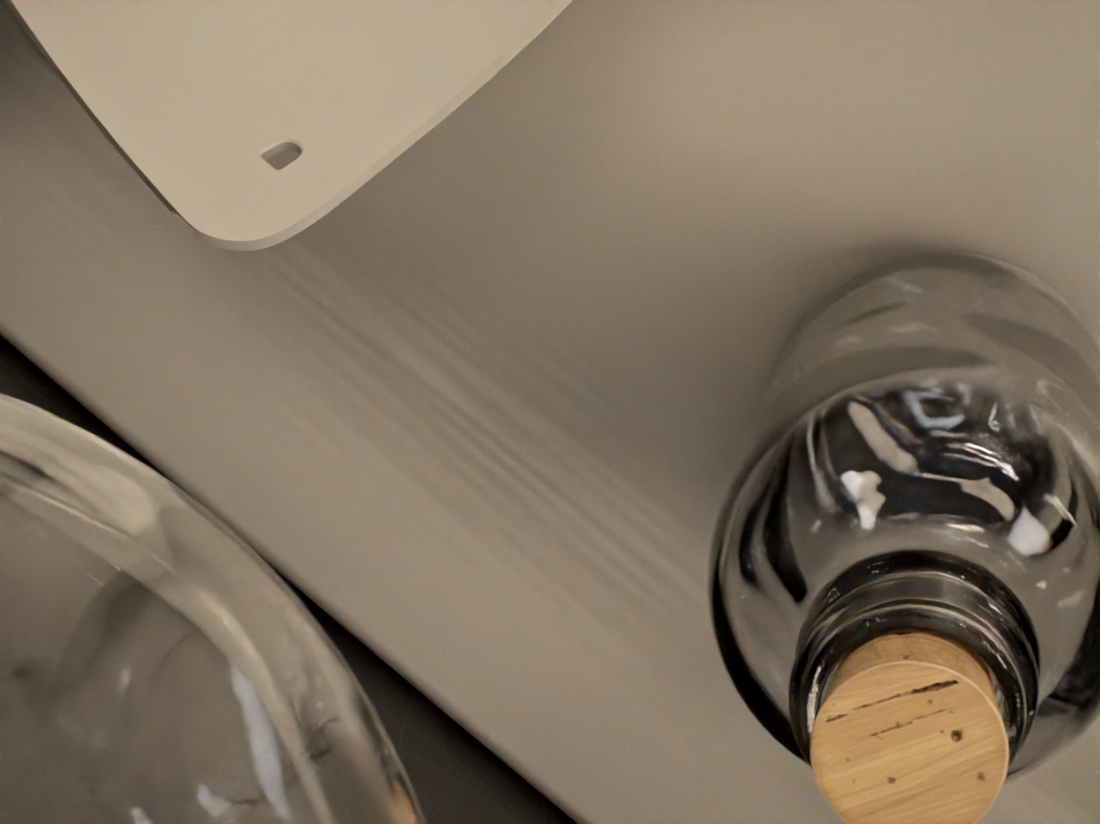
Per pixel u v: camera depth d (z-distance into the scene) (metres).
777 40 0.268
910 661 0.178
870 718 0.180
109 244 0.290
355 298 0.286
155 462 0.297
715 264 0.276
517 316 0.283
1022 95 0.265
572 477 0.287
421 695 0.301
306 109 0.208
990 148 0.267
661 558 0.287
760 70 0.269
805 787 0.292
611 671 0.292
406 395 0.288
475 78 0.208
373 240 0.283
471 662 0.296
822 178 0.271
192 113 0.208
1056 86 0.264
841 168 0.271
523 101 0.275
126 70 0.210
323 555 0.296
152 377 0.293
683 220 0.276
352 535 0.294
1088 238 0.267
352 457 0.291
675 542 0.286
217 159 0.204
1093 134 0.264
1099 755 0.284
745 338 0.278
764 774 0.292
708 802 0.295
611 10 0.271
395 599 0.295
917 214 0.270
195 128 0.207
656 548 0.287
